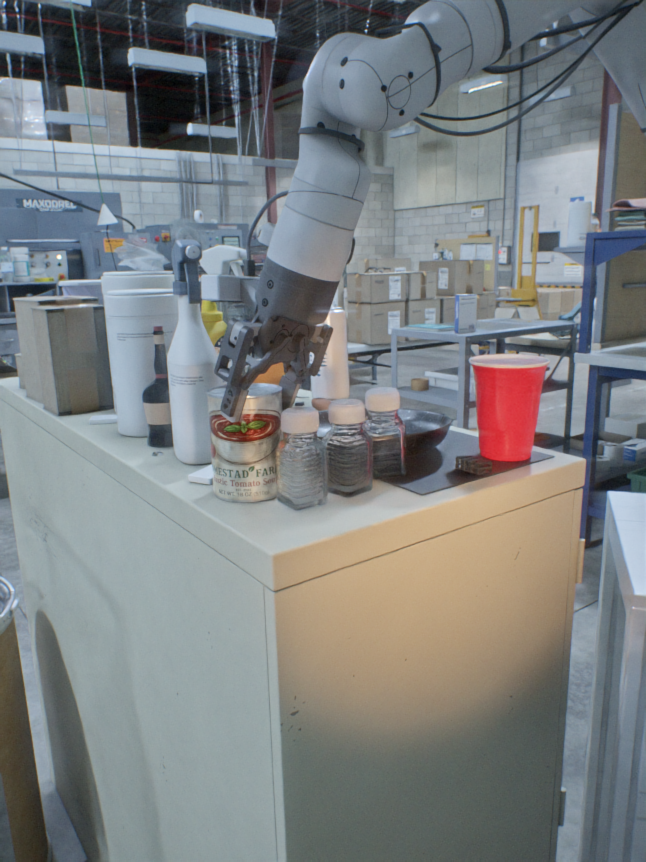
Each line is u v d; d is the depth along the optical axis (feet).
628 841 2.628
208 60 52.898
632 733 2.495
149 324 3.151
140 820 3.631
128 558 3.054
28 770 4.738
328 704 2.177
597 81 38.802
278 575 1.964
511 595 2.649
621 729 2.506
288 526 2.142
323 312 2.157
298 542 2.018
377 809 2.414
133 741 3.488
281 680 2.043
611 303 10.746
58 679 4.893
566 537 2.799
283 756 2.105
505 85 43.667
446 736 2.572
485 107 45.194
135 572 3.003
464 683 2.576
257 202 46.881
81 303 4.059
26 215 17.297
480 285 17.515
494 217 46.179
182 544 2.488
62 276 17.646
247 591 2.105
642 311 11.305
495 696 2.711
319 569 2.050
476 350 32.359
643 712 2.487
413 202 51.963
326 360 3.747
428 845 2.632
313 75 1.953
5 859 3.050
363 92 1.812
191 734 2.743
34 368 4.156
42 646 5.211
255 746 2.245
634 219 8.946
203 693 2.558
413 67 1.836
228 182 35.547
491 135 45.163
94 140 41.784
